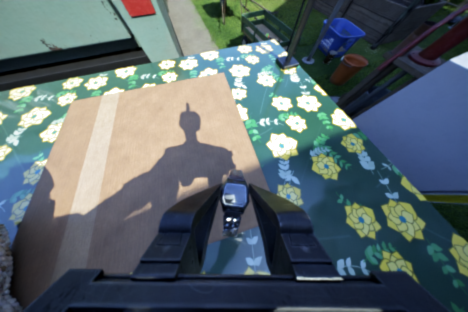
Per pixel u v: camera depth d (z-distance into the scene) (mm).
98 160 233
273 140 255
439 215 194
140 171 223
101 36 434
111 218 190
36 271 163
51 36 396
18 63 455
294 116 283
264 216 98
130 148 244
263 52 402
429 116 370
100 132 261
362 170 226
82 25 398
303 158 237
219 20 2290
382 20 1754
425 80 353
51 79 487
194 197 87
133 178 218
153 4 411
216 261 170
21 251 173
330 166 230
